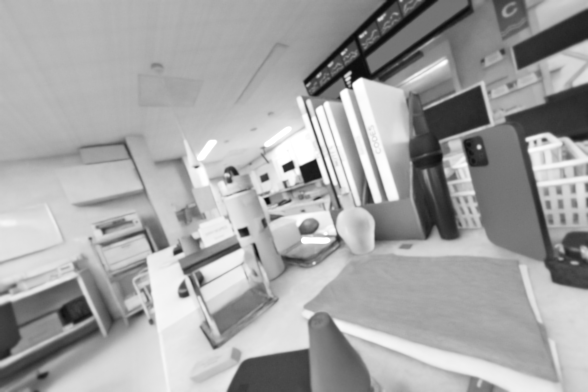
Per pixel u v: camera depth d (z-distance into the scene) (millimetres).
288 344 227
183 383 222
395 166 393
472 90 1396
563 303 171
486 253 267
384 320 194
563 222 273
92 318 2513
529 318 160
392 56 2065
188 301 454
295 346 221
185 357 264
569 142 348
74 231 2822
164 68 1930
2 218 2457
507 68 2676
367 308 229
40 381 1981
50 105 1910
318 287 323
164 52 1754
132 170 3052
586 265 173
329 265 386
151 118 2699
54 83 1693
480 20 2717
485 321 169
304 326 247
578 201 250
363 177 464
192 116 3013
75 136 2527
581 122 1133
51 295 2609
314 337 102
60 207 2774
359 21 2193
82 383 1727
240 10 1606
